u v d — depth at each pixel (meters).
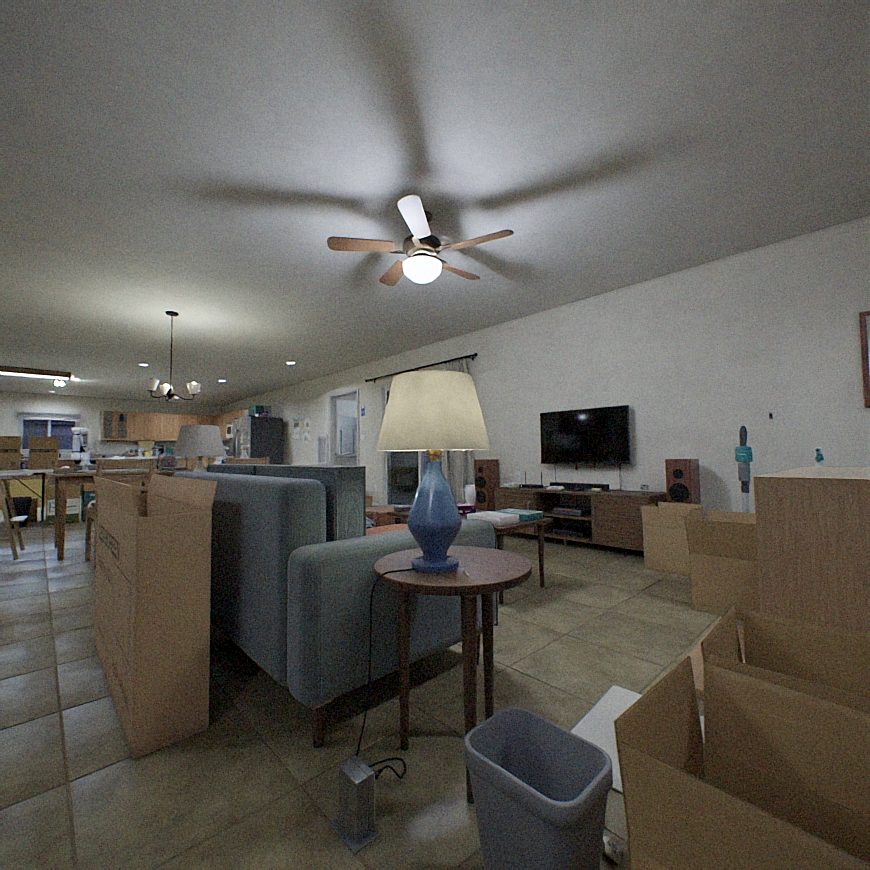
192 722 1.352
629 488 4.095
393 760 1.228
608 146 2.259
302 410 9.181
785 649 1.040
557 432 4.549
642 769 0.587
